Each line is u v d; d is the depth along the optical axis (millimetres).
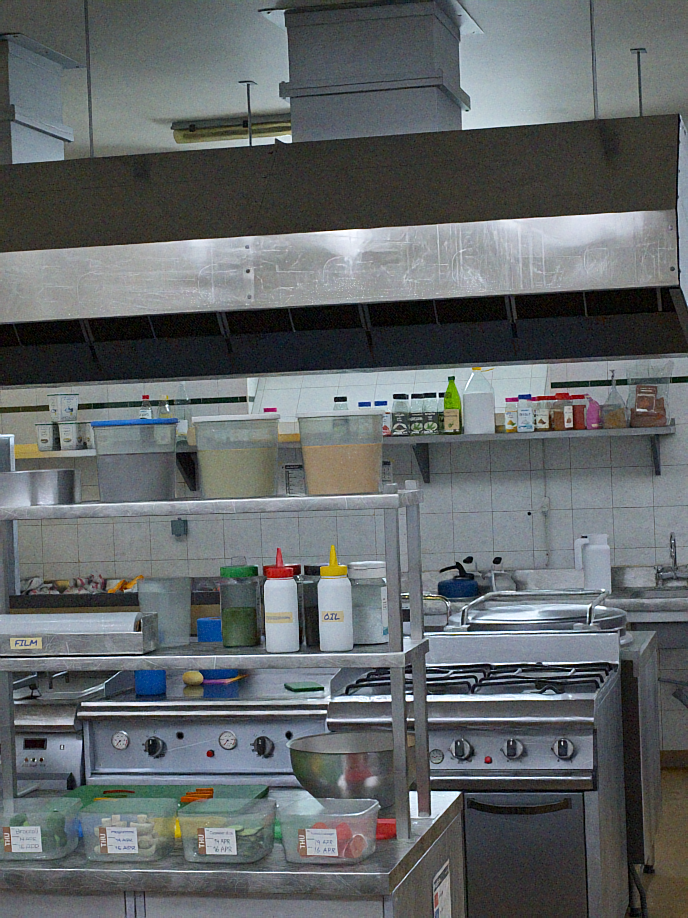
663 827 8124
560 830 5672
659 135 5649
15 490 3984
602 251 5424
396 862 3602
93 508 3914
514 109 8982
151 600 6969
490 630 6850
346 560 9841
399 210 5612
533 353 6573
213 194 5850
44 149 7297
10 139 6989
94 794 4346
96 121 8849
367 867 3570
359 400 9902
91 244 5774
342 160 5856
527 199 5537
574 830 5662
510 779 5675
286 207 5728
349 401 9911
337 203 5695
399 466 9770
